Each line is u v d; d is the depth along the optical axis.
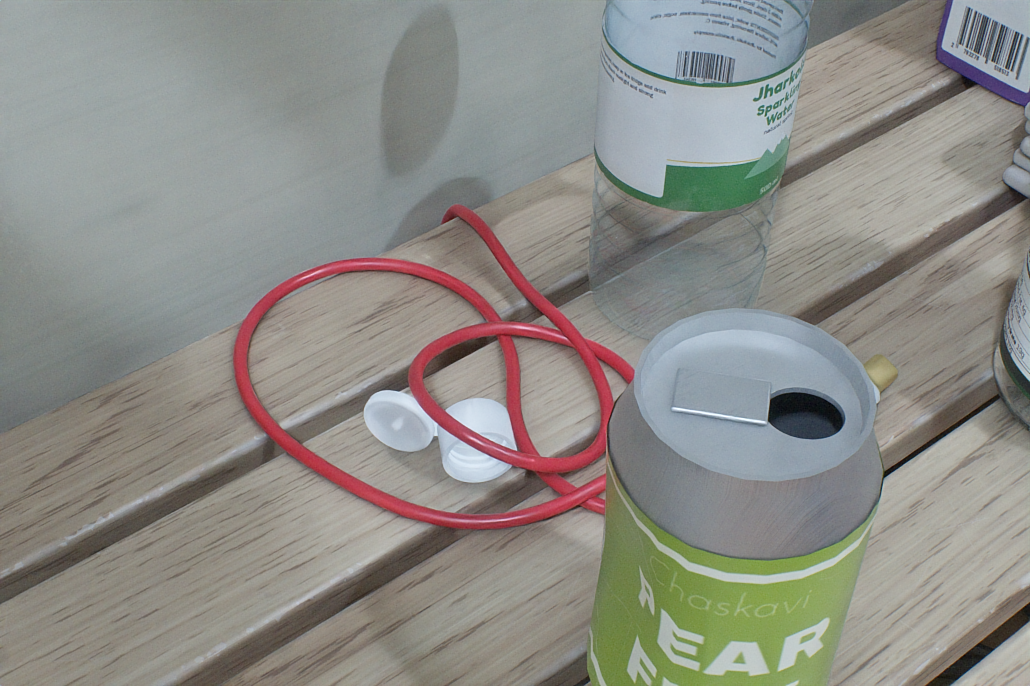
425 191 0.586
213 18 0.474
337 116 0.533
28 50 0.439
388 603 0.438
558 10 0.576
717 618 0.340
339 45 0.514
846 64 0.651
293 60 0.505
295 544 0.453
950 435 0.491
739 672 0.354
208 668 0.425
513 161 0.610
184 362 0.510
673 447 0.321
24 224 0.473
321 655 0.424
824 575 0.335
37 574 0.453
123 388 0.500
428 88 0.554
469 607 0.437
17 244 0.475
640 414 0.329
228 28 0.480
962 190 0.587
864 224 0.571
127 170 0.486
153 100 0.477
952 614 0.439
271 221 0.541
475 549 0.453
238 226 0.532
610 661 0.391
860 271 0.551
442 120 0.569
